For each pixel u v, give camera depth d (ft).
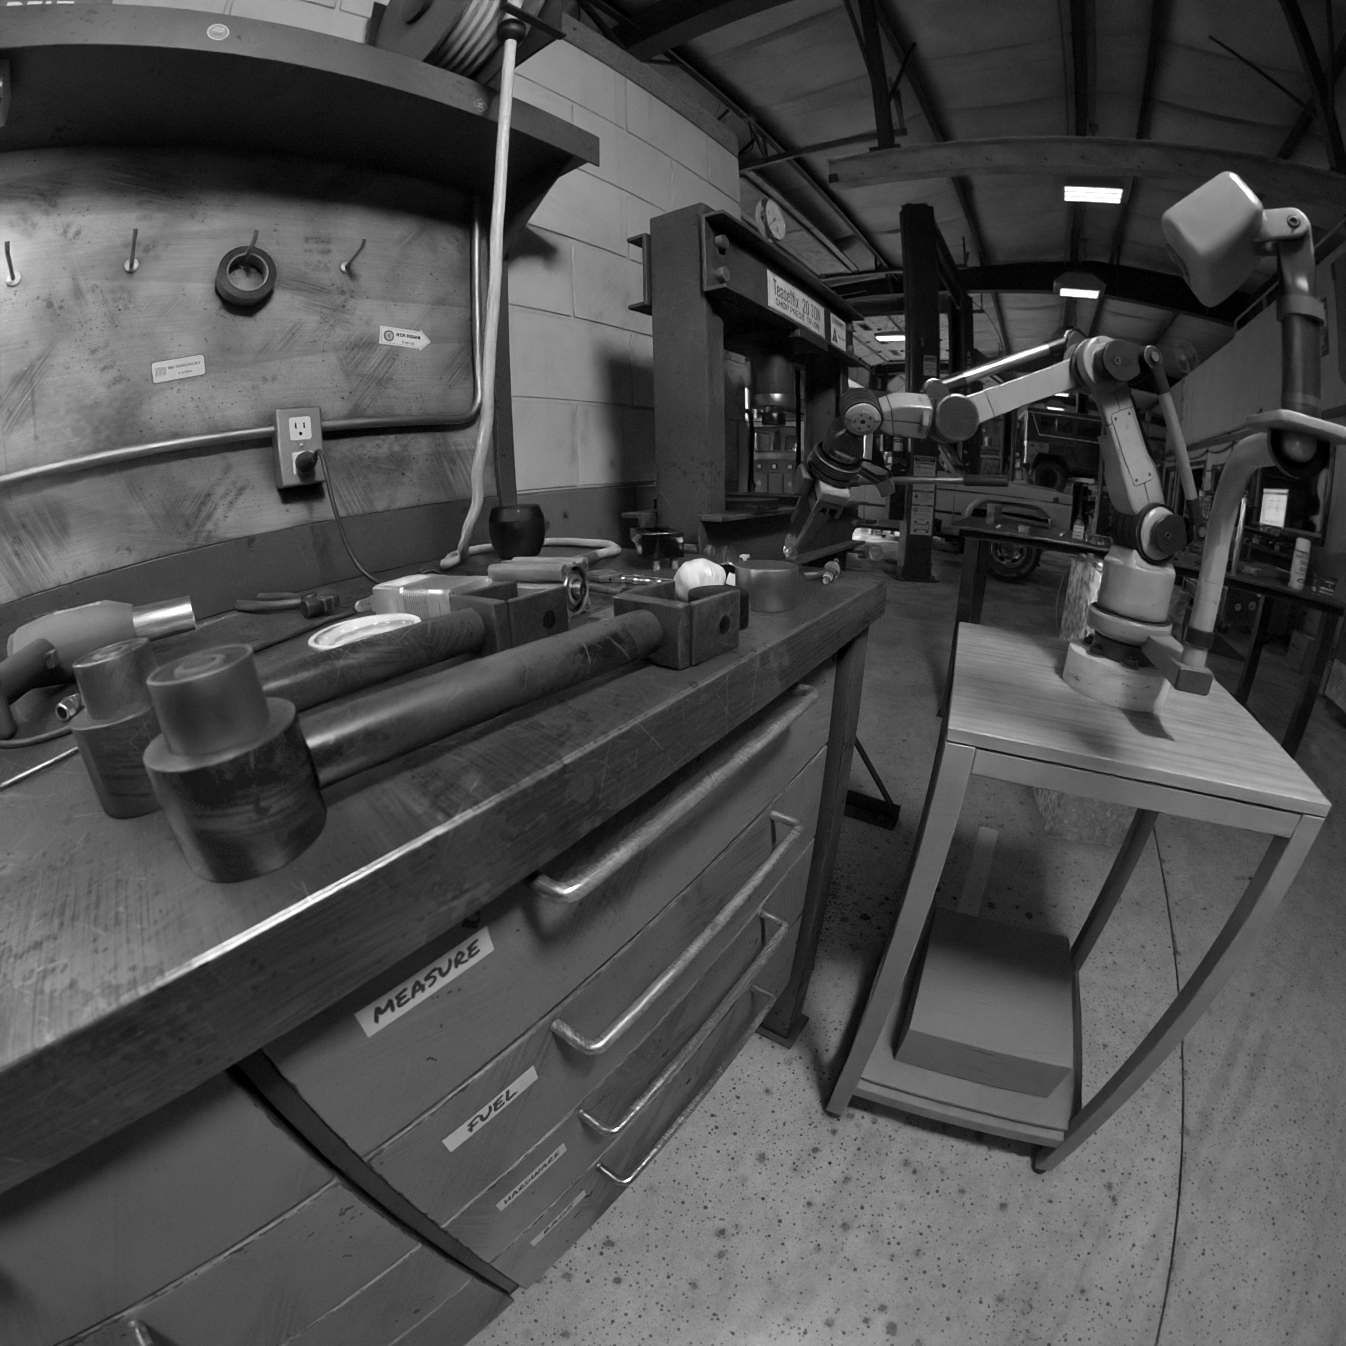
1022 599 14.989
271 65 0.941
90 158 0.855
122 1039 0.333
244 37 0.752
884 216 18.120
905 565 17.112
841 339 3.869
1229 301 13.897
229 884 0.531
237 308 1.737
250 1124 0.525
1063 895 3.984
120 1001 0.340
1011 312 28.212
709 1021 1.578
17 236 0.776
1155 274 15.910
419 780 0.779
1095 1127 1.655
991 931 2.848
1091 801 4.445
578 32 2.465
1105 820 4.427
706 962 1.725
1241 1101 1.732
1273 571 4.736
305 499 2.328
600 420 3.972
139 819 0.628
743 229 2.365
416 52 1.362
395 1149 0.762
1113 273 17.314
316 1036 0.623
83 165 0.848
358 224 2.023
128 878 0.505
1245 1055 2.006
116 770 0.597
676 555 2.321
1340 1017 1.790
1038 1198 1.778
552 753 0.858
